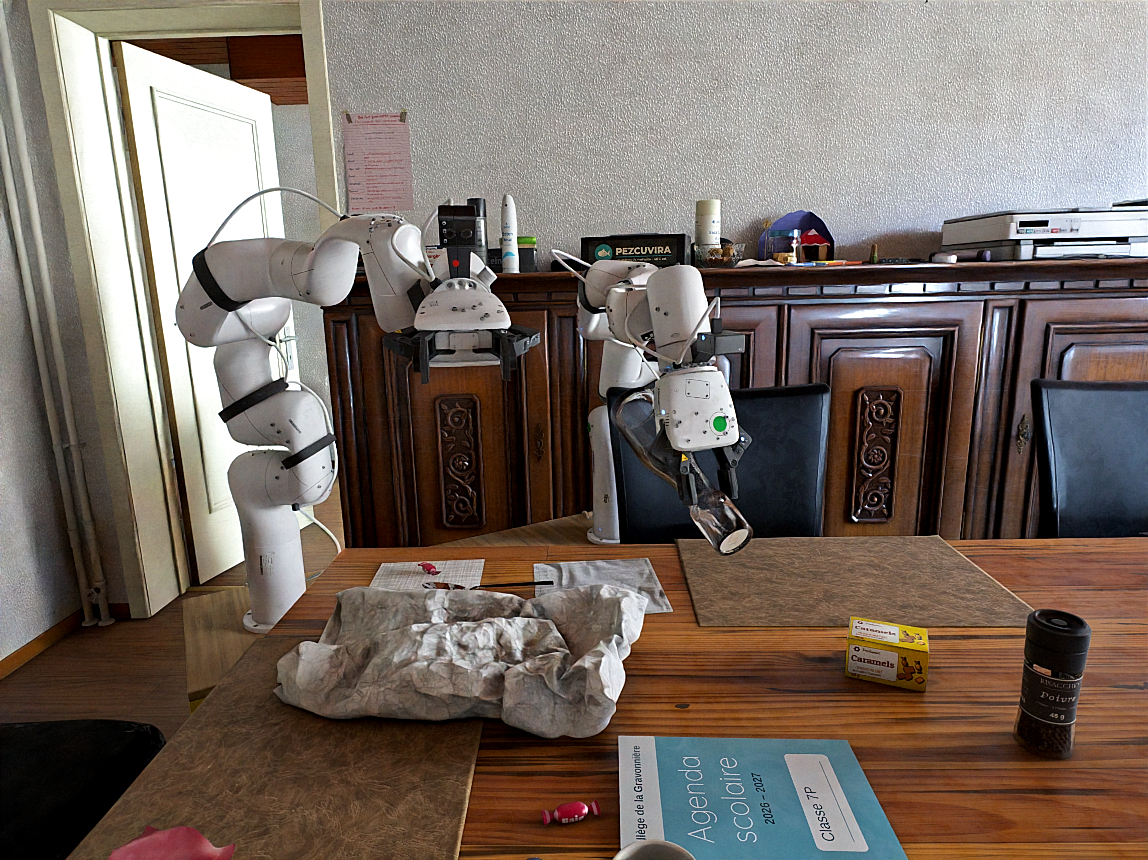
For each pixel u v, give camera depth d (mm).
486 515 1971
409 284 848
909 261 1998
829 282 1801
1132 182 2168
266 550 1185
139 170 2460
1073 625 600
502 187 2208
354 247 933
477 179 2205
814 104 2139
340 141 2189
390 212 2231
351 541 2004
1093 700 691
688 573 1006
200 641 1180
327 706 683
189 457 2717
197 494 2762
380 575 1023
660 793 573
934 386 1877
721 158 2177
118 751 1094
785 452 1335
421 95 2156
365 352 1876
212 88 2768
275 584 1201
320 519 3561
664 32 2105
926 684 725
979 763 607
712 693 718
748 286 1809
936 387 1877
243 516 1176
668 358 884
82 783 1023
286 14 2184
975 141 2152
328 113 2158
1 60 2107
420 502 1967
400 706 665
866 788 573
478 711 677
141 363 2517
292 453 1131
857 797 564
